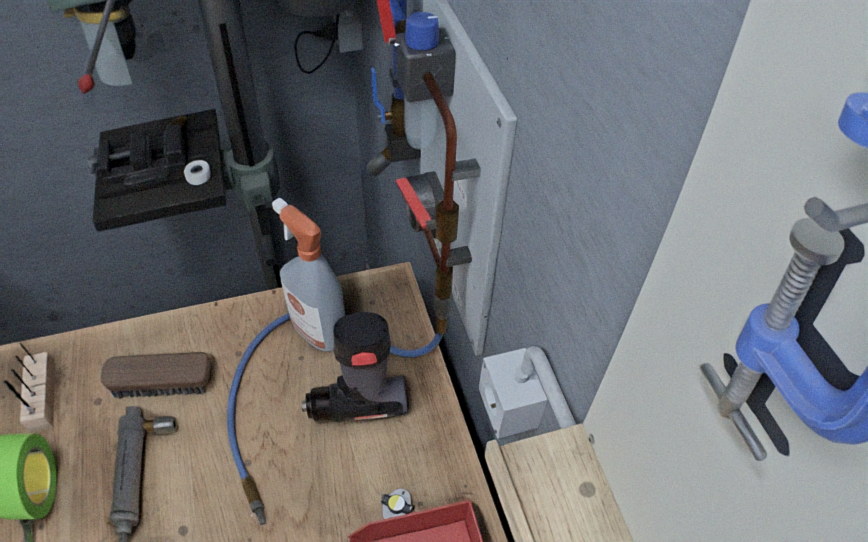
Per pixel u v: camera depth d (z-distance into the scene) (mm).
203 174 1271
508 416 738
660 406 440
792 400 265
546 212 628
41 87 1420
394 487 926
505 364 761
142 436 933
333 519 893
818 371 281
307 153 1825
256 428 972
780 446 317
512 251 750
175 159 1284
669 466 441
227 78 1196
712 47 339
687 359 395
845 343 262
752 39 280
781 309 271
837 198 252
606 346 557
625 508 527
